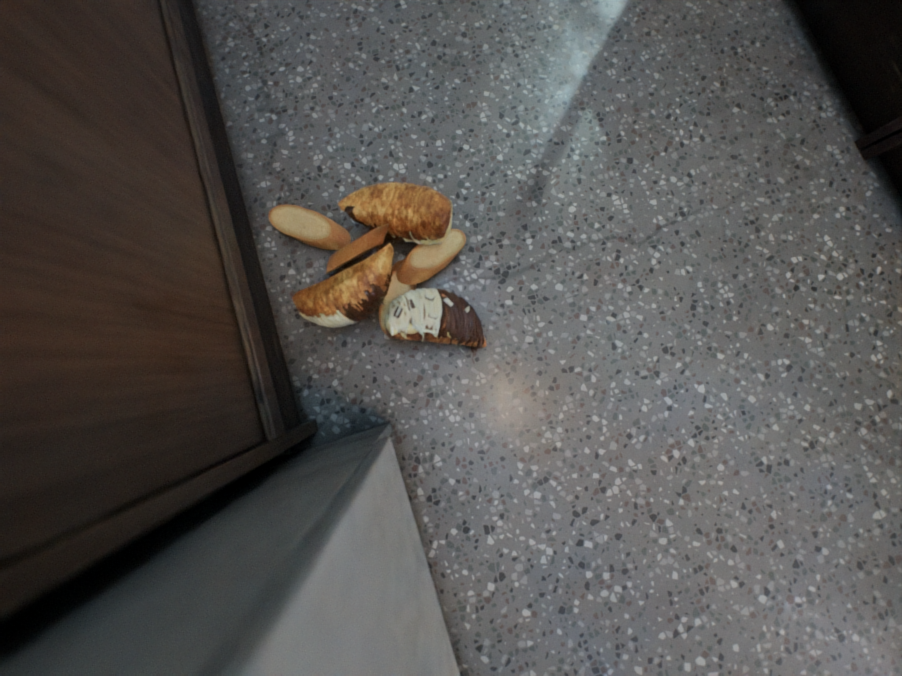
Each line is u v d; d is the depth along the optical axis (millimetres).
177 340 221
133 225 215
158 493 173
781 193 431
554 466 385
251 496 235
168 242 243
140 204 227
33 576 114
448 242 397
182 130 310
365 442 305
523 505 380
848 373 400
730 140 441
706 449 388
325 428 391
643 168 435
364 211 350
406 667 166
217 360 256
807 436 391
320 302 326
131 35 278
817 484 383
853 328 408
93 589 151
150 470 174
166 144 278
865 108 436
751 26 464
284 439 307
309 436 389
